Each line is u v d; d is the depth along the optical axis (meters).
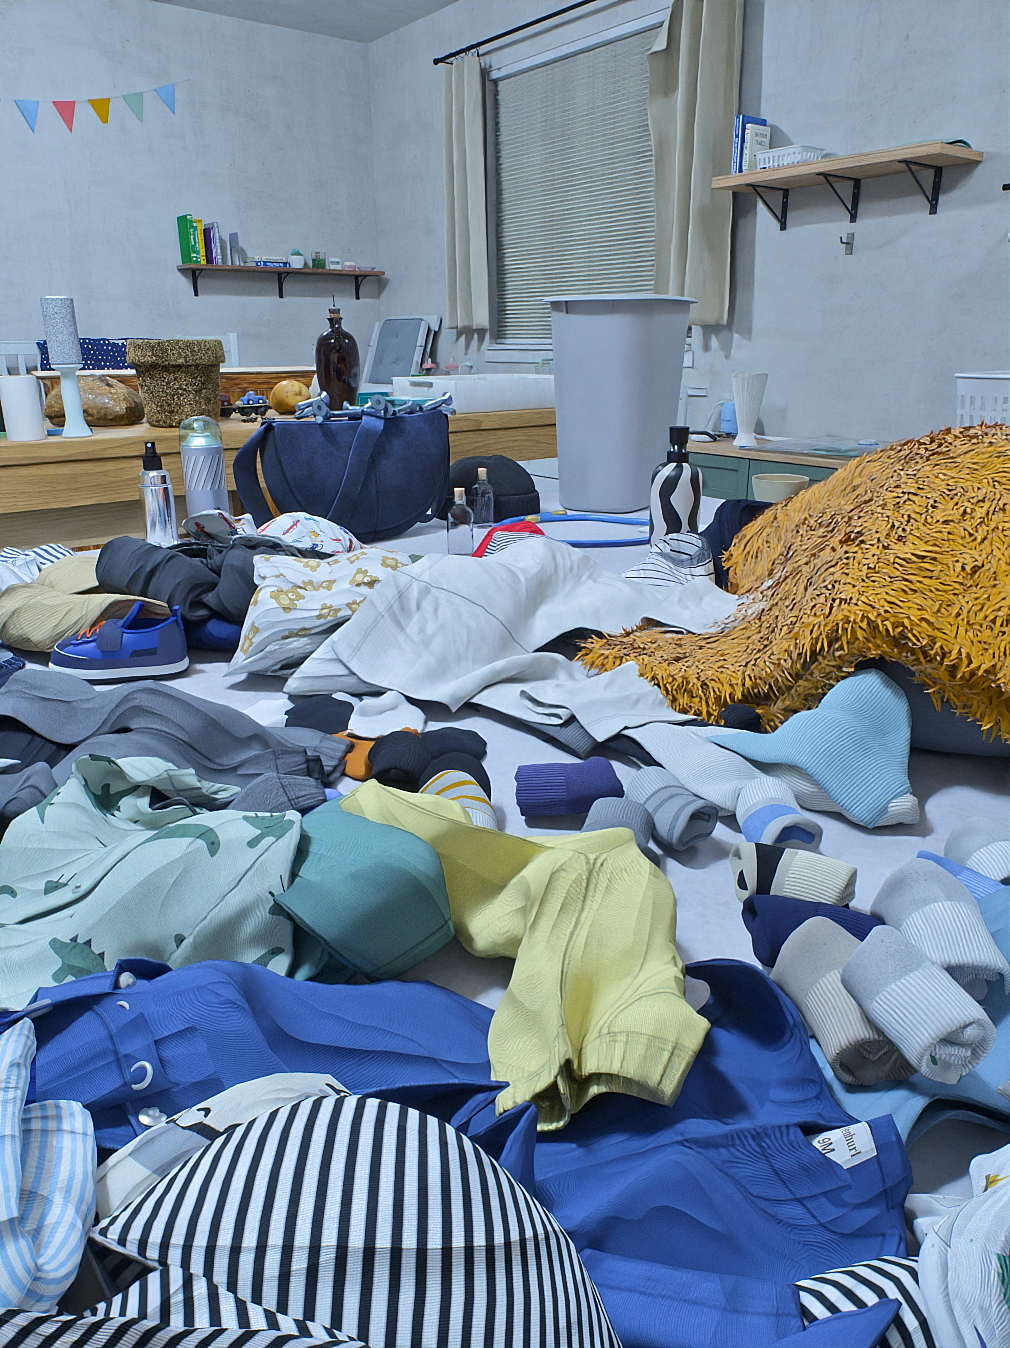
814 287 3.422
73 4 4.386
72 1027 0.352
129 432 1.670
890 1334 0.270
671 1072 0.367
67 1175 0.275
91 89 4.517
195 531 1.123
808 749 0.647
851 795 0.630
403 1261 0.243
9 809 0.603
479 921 0.489
